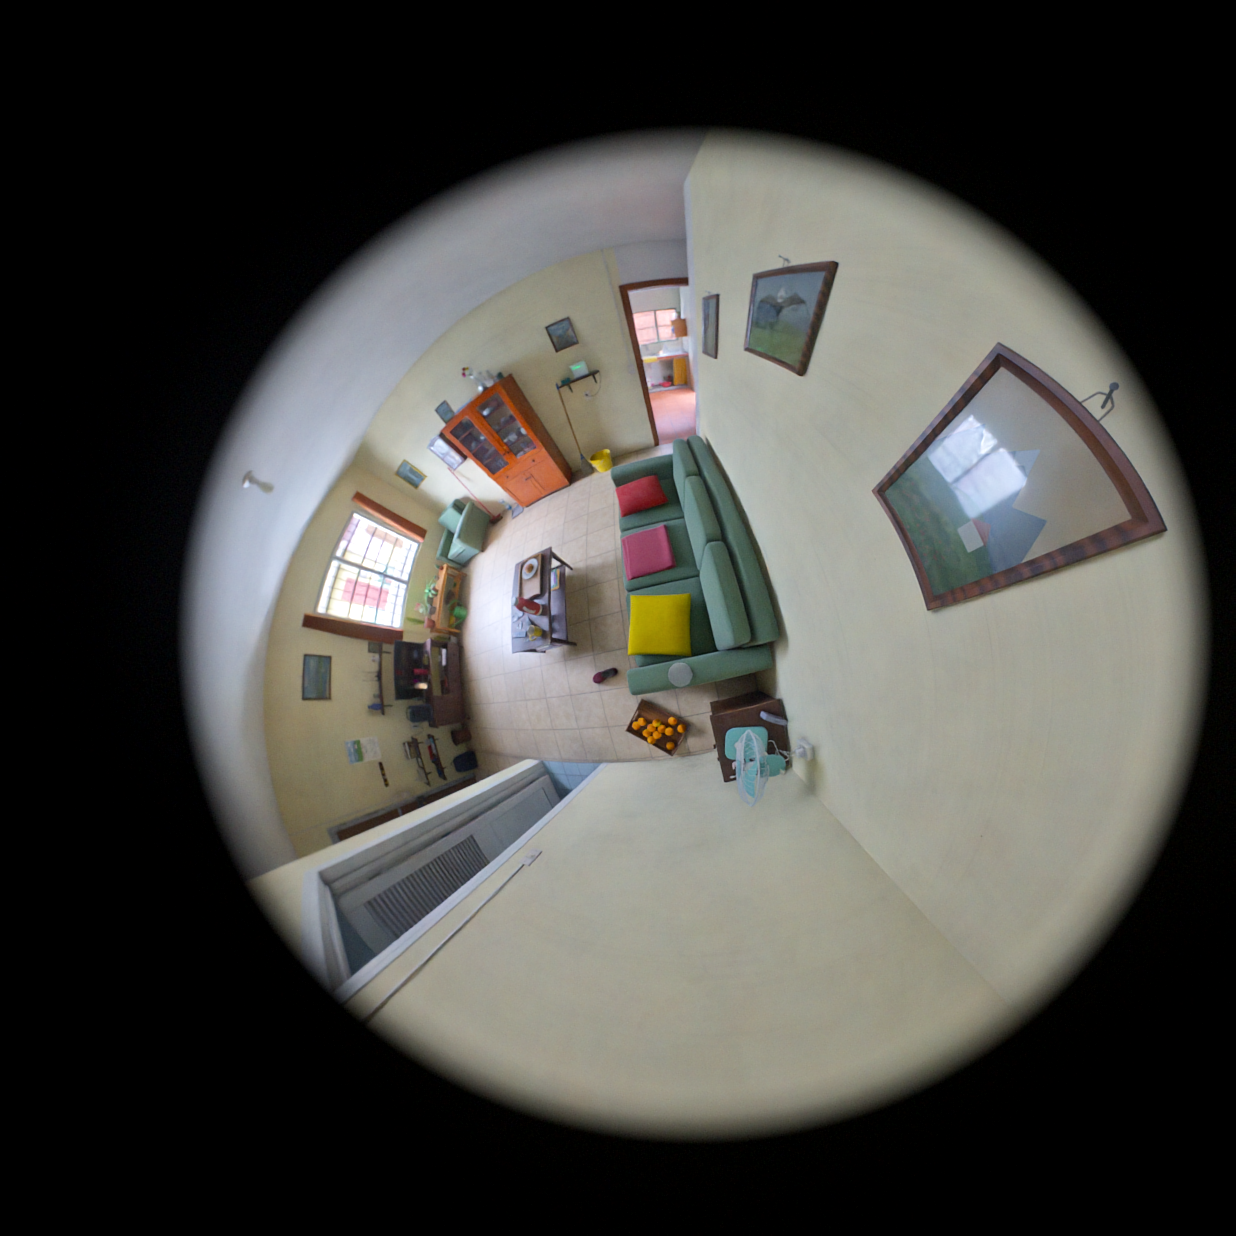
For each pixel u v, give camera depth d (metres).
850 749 0.465
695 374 0.693
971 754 0.100
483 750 1.582
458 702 1.514
